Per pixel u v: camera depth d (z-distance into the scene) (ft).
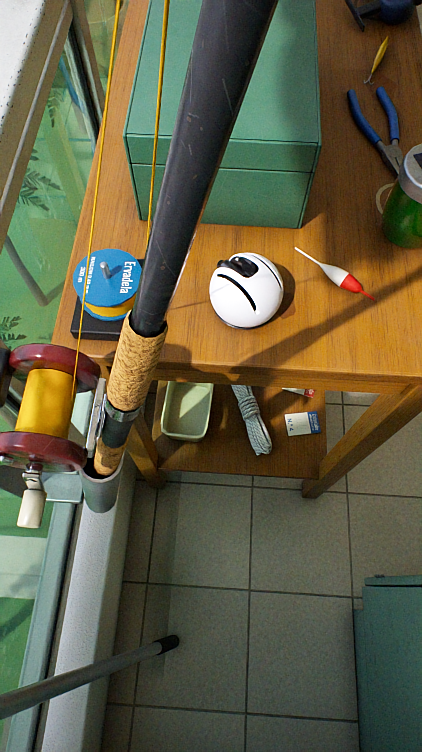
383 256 1.834
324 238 1.868
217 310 1.643
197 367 1.670
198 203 0.483
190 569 3.805
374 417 2.252
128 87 2.226
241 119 1.572
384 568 3.816
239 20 0.320
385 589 3.038
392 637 2.876
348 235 1.875
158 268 0.583
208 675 3.509
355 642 3.589
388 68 2.293
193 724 3.387
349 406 4.382
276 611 3.685
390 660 2.886
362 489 4.072
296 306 1.739
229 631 3.627
